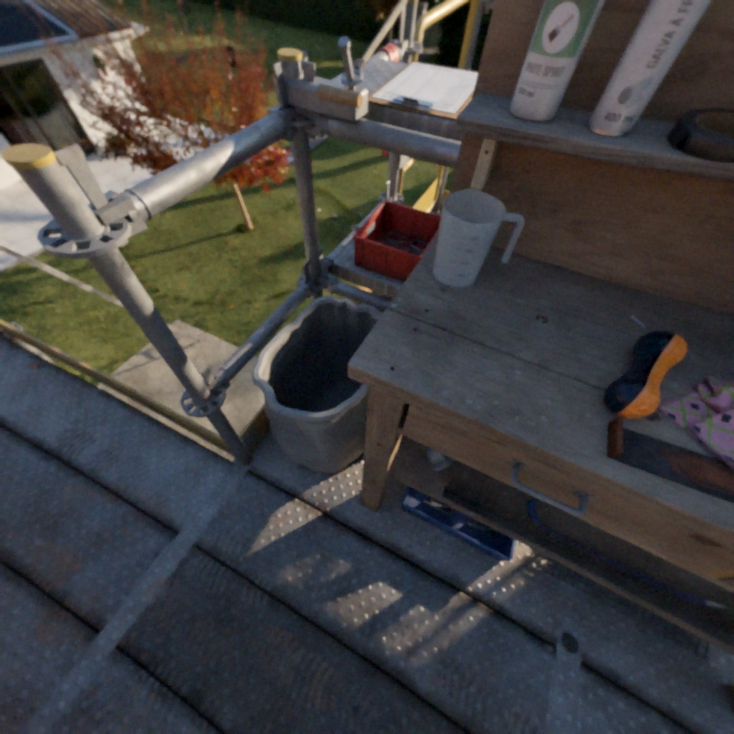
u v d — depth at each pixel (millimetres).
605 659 1042
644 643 1069
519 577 1149
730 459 481
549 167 612
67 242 525
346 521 1232
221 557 1154
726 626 882
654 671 1035
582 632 1074
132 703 959
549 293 680
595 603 1118
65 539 1176
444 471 1099
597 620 1093
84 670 996
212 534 1193
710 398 532
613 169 577
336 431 1001
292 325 1057
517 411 522
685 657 1058
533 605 1107
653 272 659
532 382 554
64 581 1110
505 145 618
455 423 545
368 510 1256
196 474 1311
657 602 919
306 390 1407
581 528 1014
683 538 519
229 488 1285
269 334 1098
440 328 621
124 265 598
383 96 834
